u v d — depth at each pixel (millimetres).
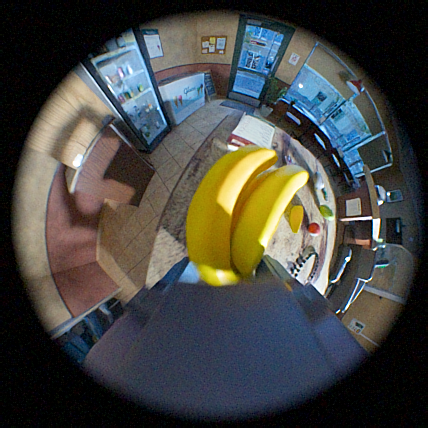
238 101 1360
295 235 182
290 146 206
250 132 180
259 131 184
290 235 181
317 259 178
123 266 924
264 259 74
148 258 987
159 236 160
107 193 486
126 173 629
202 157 178
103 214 925
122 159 501
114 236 948
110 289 604
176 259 160
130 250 965
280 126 1369
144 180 945
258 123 188
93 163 236
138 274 946
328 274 191
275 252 175
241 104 1342
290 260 177
